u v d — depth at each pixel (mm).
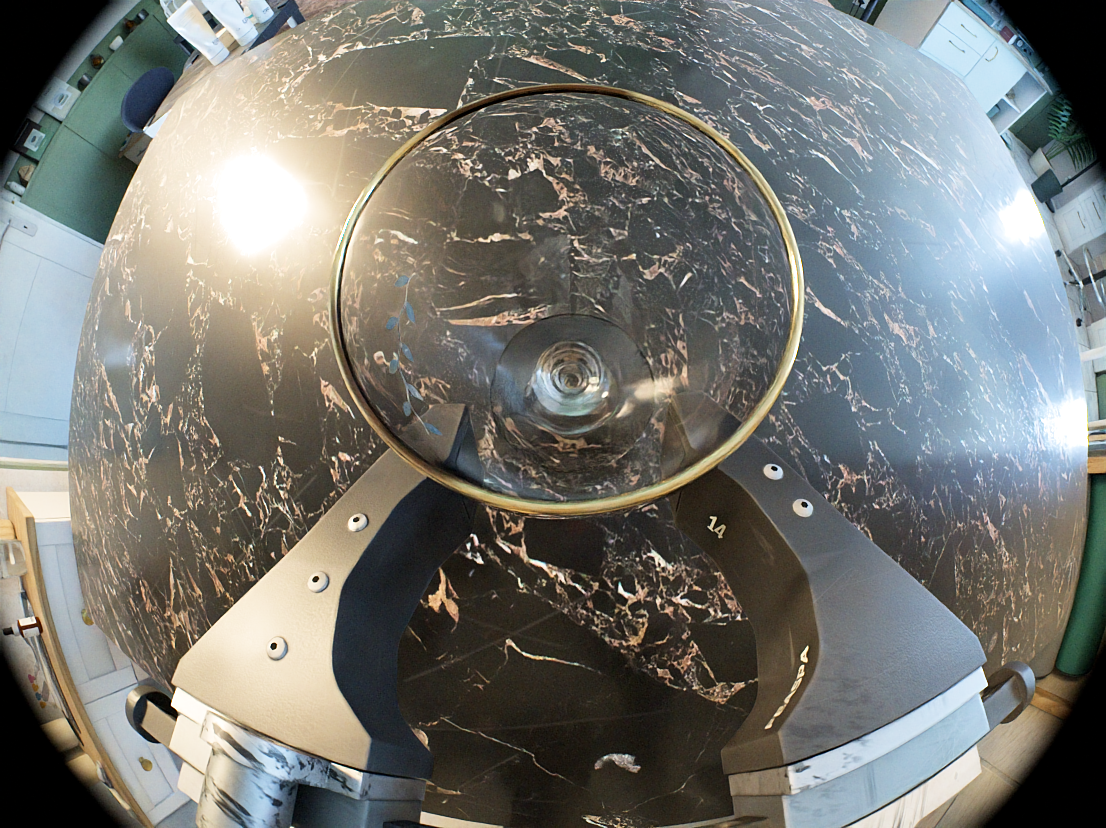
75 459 216
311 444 190
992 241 172
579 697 165
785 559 53
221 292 209
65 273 591
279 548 185
